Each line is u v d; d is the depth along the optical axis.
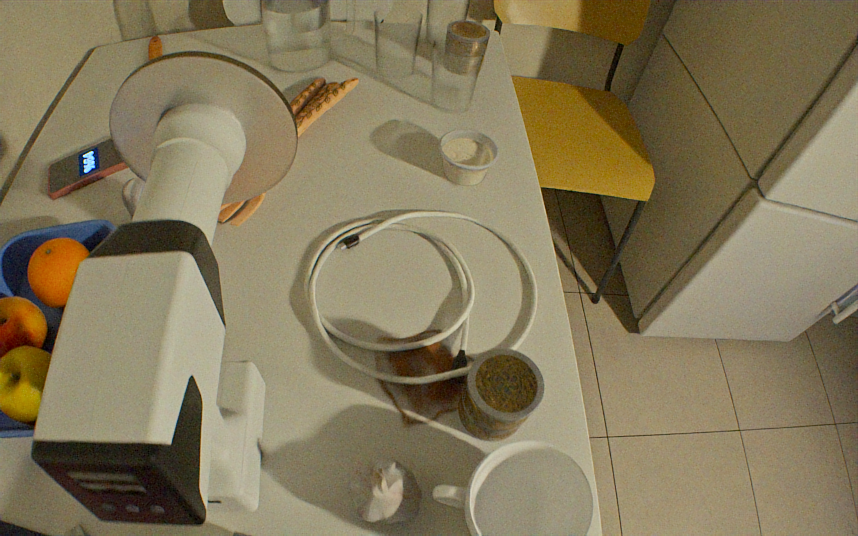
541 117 1.101
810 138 0.673
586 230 1.548
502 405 0.405
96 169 0.539
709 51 0.900
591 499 0.384
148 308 0.222
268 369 0.468
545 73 1.256
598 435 1.270
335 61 0.676
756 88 0.782
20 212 0.514
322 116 0.618
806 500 1.257
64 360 0.206
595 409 1.298
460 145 0.576
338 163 0.583
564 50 1.182
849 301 1.358
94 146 0.556
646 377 1.355
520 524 0.428
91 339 0.212
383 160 0.592
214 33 0.696
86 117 0.593
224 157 0.302
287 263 0.517
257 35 0.697
